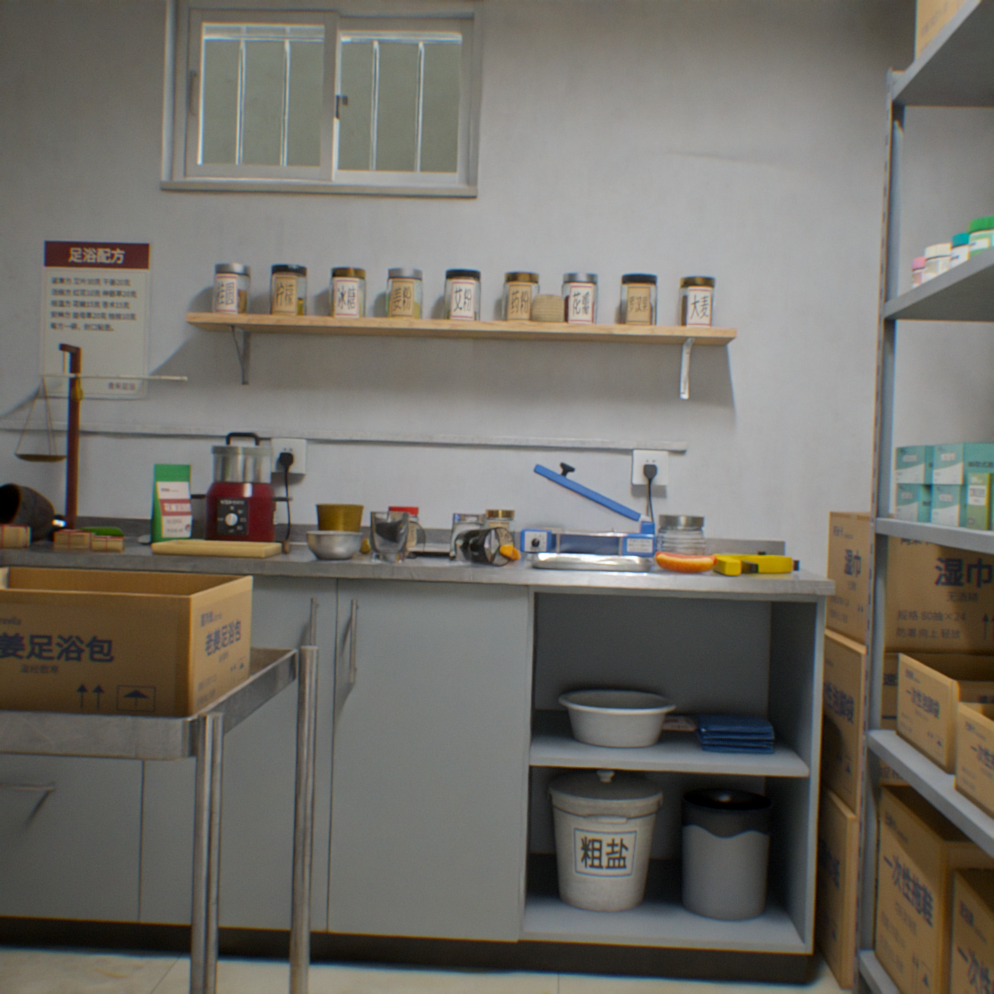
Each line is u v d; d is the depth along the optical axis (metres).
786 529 3.164
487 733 2.622
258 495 2.990
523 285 3.066
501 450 3.194
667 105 3.161
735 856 2.740
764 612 3.160
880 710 2.534
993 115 3.125
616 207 3.171
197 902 1.020
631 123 3.166
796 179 3.149
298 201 3.208
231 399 3.224
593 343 3.179
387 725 2.631
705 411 3.169
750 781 3.168
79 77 3.229
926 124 3.133
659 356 3.172
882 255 2.504
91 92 3.228
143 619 1.099
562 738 2.841
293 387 3.216
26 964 2.632
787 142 3.149
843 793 2.735
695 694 3.171
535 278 3.083
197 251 3.222
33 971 2.597
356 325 3.014
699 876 2.769
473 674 2.621
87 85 3.229
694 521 2.727
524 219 3.182
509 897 2.625
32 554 2.640
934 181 3.134
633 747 2.765
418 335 3.161
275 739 2.643
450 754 2.626
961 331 3.137
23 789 2.627
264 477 3.021
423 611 2.624
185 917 2.658
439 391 3.199
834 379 3.153
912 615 2.642
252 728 2.645
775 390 3.160
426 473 3.204
